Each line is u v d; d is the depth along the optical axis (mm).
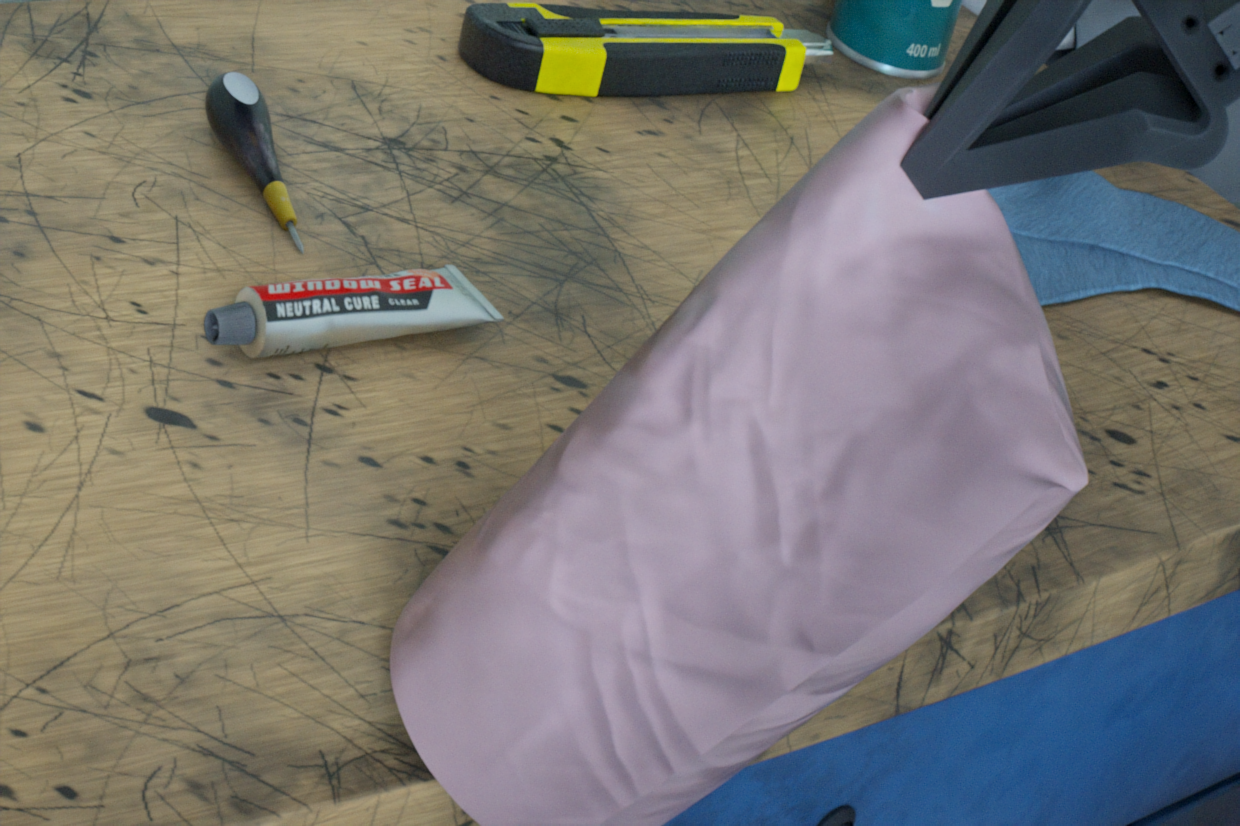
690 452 521
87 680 614
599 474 545
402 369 780
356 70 983
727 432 512
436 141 936
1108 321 889
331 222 863
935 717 772
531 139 952
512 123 963
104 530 675
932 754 784
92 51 957
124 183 863
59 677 613
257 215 858
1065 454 438
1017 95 481
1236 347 885
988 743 801
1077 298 899
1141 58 467
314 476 716
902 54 1071
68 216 835
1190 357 872
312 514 698
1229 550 767
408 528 699
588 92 995
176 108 924
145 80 942
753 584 507
